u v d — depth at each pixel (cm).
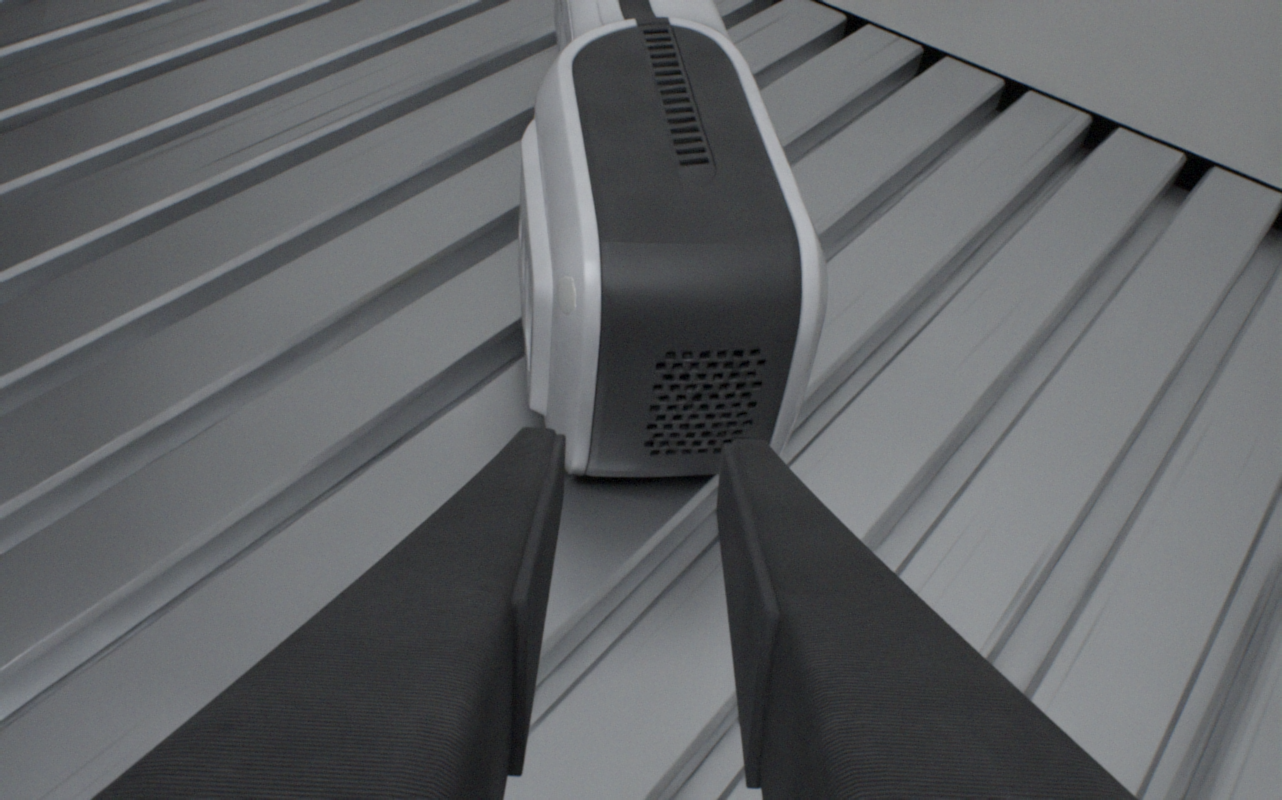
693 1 29.6
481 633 7.2
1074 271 31.8
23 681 19.9
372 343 26.6
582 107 23.1
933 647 7.3
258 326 26.6
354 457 24.7
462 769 5.9
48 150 30.9
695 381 21.0
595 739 19.7
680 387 21.1
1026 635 23.8
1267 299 31.8
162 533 21.9
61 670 20.5
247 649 20.3
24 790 18.0
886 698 6.6
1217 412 27.9
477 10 40.9
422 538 8.7
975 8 39.6
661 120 23.0
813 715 6.6
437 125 34.0
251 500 22.8
